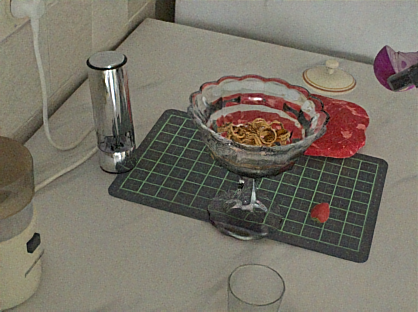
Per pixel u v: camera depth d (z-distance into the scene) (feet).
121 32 4.523
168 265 2.951
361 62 4.687
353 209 3.309
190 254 3.012
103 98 3.174
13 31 3.264
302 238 3.124
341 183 3.461
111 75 3.115
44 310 2.712
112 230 3.097
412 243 3.166
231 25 4.836
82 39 3.995
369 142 3.784
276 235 3.128
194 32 4.669
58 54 3.757
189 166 3.484
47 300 2.753
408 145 3.788
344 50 4.679
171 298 2.807
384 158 3.676
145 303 2.777
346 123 3.798
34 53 3.503
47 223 3.102
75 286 2.821
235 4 4.745
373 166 3.592
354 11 4.519
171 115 3.835
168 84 4.116
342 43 4.658
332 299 2.863
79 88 4.013
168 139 3.654
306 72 3.840
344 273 2.986
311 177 3.482
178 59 4.362
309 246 3.086
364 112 3.915
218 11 4.811
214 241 3.087
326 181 3.465
